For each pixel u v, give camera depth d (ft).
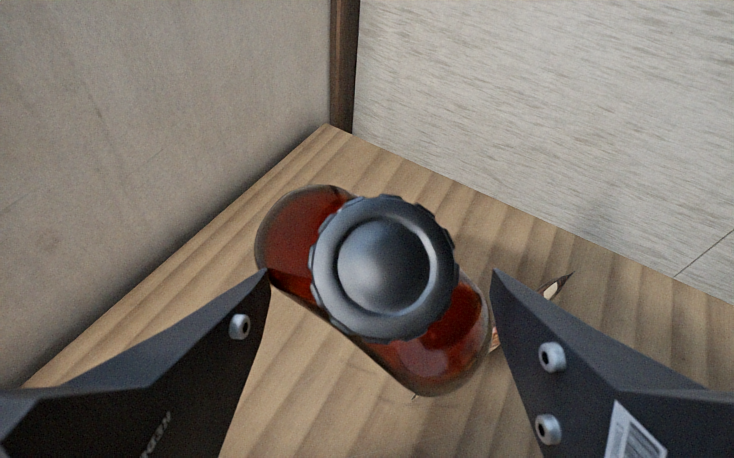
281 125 1.703
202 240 1.440
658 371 0.243
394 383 1.182
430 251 0.274
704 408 0.174
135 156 1.138
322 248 0.271
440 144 2.019
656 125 1.464
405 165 1.786
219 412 0.316
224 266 1.380
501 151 1.866
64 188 0.999
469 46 1.623
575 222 1.914
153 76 1.075
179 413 0.264
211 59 1.220
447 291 0.269
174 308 1.268
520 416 1.155
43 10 0.799
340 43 1.743
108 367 0.251
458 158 2.019
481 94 1.732
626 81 1.421
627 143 1.557
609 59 1.404
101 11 0.892
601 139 1.598
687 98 1.362
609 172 1.669
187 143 1.287
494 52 1.588
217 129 1.377
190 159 1.330
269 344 1.222
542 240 1.580
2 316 1.007
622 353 0.261
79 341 1.178
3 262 0.950
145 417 0.232
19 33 0.782
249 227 1.494
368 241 0.270
